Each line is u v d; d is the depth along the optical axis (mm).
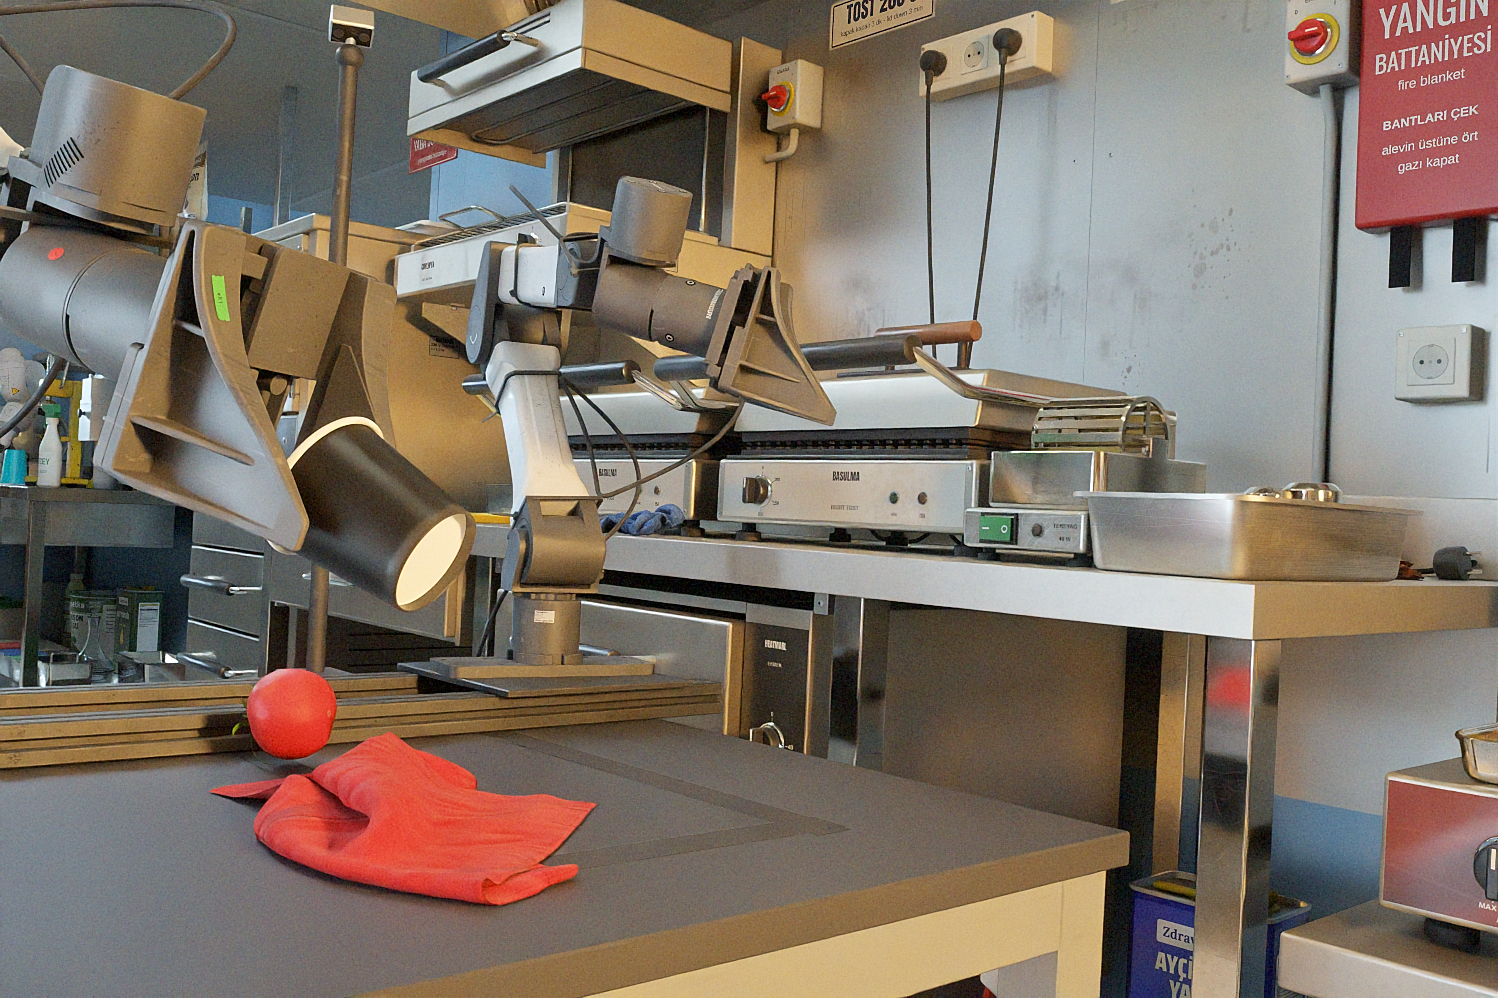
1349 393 1585
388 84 4213
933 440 1426
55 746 883
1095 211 1870
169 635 4768
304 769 914
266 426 484
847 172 2250
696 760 1024
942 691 1461
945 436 1397
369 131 4769
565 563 1188
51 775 852
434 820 739
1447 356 1460
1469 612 1209
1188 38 1770
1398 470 1537
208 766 907
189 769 894
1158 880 1498
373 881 638
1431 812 897
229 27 708
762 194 2364
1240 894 972
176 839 714
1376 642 1546
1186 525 1039
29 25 3801
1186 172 1764
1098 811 1660
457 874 630
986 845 795
